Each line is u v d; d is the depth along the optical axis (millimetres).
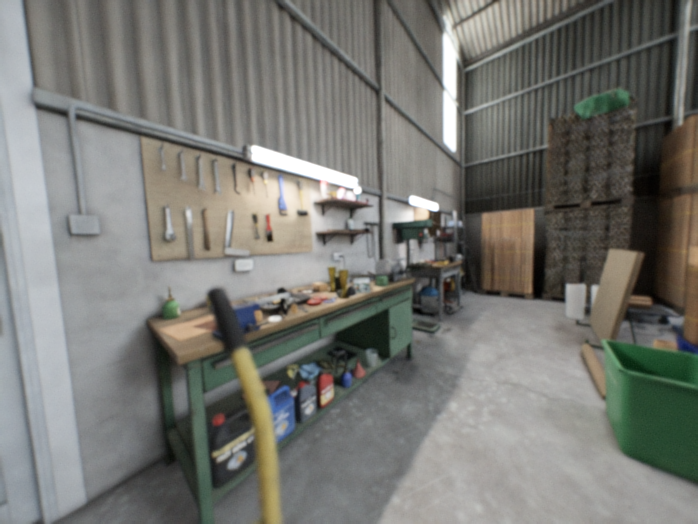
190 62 1386
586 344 2326
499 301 4362
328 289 1880
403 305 2154
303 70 2057
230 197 1552
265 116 1762
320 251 2229
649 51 3999
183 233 1351
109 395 1143
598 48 4368
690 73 3744
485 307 4007
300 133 2034
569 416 1515
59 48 1019
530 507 1011
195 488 963
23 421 984
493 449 1296
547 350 2409
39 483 986
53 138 996
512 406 1623
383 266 2079
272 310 1248
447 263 3568
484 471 1175
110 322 1141
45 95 949
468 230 6097
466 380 1941
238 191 1592
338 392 1556
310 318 1252
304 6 2043
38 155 965
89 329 1088
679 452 1104
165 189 1282
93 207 1089
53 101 964
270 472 317
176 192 1321
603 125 3715
